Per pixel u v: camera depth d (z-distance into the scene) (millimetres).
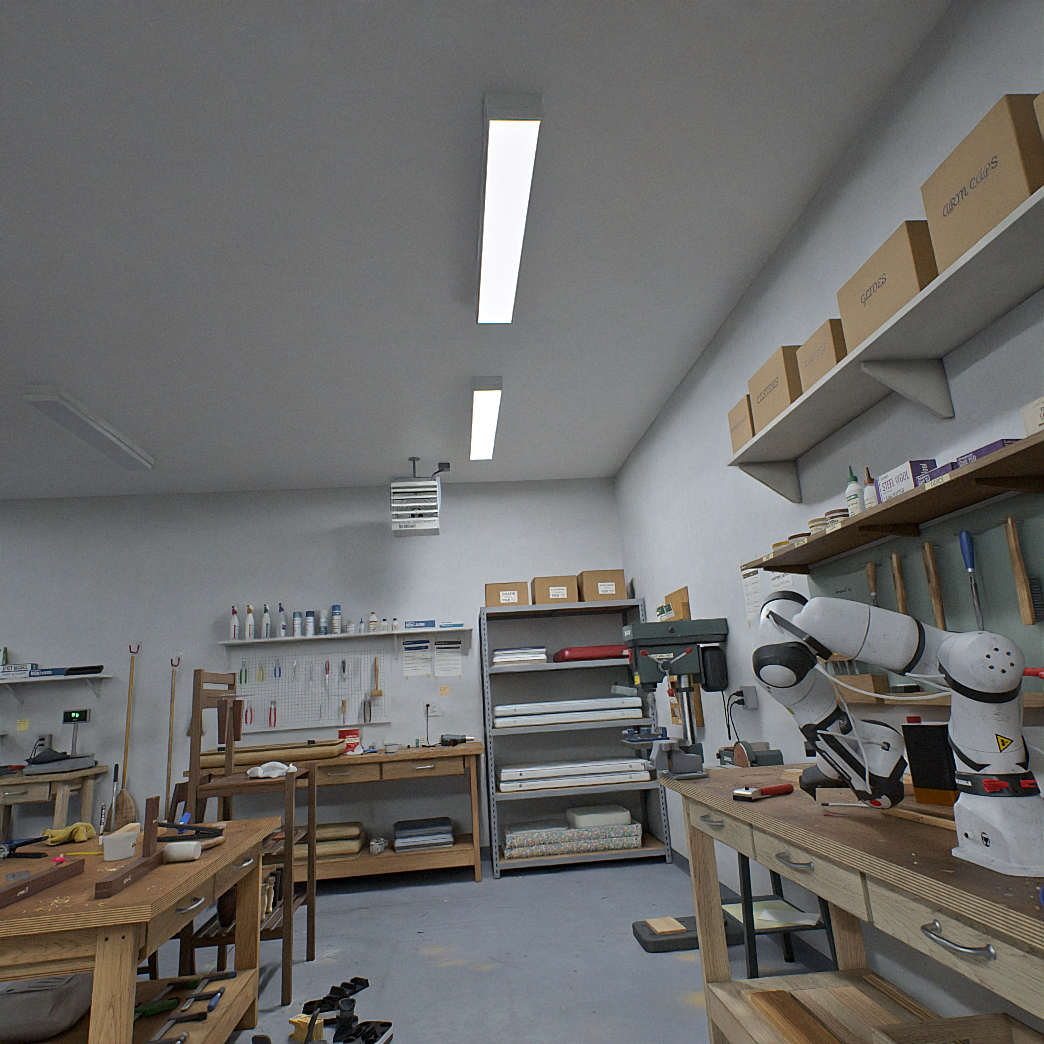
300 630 5673
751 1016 2235
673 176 2635
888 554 2381
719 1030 2466
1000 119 1542
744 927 2783
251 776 3484
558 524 6181
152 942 1977
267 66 2085
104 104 2182
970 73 1981
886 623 1369
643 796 5699
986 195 1585
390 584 5937
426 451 5358
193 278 3058
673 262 3167
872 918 1478
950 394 2094
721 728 4005
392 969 3411
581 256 3077
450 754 4990
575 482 6285
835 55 2179
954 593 2082
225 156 2406
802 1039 1988
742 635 3655
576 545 6149
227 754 3795
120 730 5504
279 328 3497
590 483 6295
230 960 3706
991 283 1721
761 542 3384
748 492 3505
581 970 3242
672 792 4985
